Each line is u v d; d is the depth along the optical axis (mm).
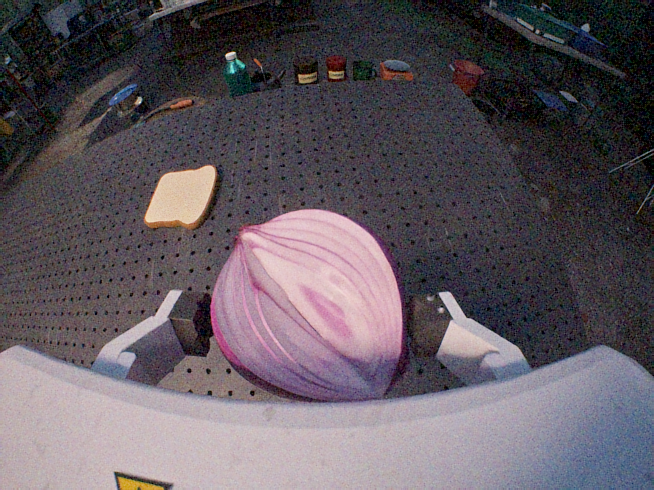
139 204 371
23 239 359
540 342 261
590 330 952
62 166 458
